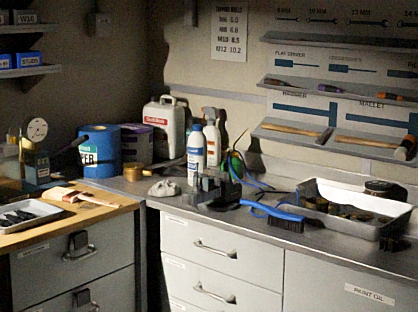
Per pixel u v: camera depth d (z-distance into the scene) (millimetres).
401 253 1993
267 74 2737
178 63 3085
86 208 2365
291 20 2620
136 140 2869
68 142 2904
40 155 2542
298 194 2402
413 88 2344
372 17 2394
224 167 2730
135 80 3155
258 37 2758
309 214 2210
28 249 2125
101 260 2388
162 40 3124
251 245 2214
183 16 3009
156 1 3101
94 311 2337
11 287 2100
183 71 3073
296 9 2596
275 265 2162
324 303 2062
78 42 2853
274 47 2698
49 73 2763
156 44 3155
